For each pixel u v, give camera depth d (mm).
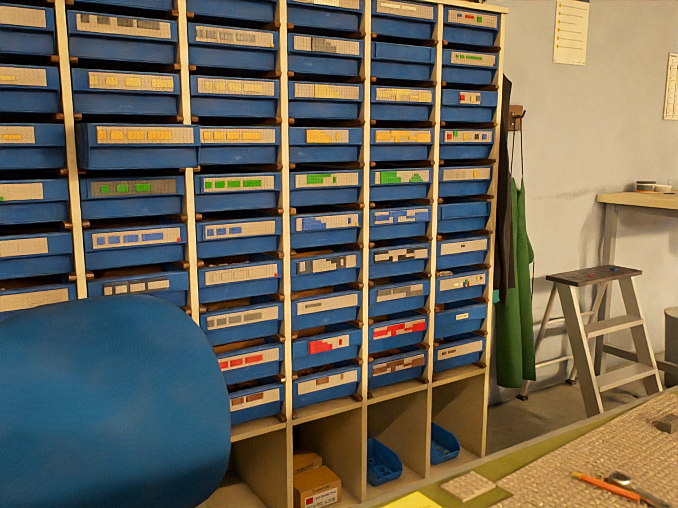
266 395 1636
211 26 1412
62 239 1313
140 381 1014
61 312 956
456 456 2141
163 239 1426
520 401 2773
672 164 3210
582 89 2745
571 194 2815
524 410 2682
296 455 2009
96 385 981
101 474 1008
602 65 2793
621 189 3010
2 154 1238
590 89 2774
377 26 1675
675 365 2717
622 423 783
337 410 1774
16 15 1204
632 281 2683
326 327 1940
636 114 2982
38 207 1298
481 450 2133
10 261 1286
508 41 2464
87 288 1359
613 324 2566
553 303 2606
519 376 2537
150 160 1289
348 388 1811
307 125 1899
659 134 3108
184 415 1048
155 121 1535
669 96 3092
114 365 994
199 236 1474
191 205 1449
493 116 1936
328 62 1612
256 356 1599
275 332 1650
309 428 2117
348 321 1807
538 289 2794
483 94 1879
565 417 2615
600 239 2982
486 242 1990
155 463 1052
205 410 1063
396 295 1816
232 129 1474
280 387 1660
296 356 1667
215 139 1455
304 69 1578
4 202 1243
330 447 2005
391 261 1798
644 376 2585
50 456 947
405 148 1789
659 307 3353
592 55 2746
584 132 2798
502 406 2721
